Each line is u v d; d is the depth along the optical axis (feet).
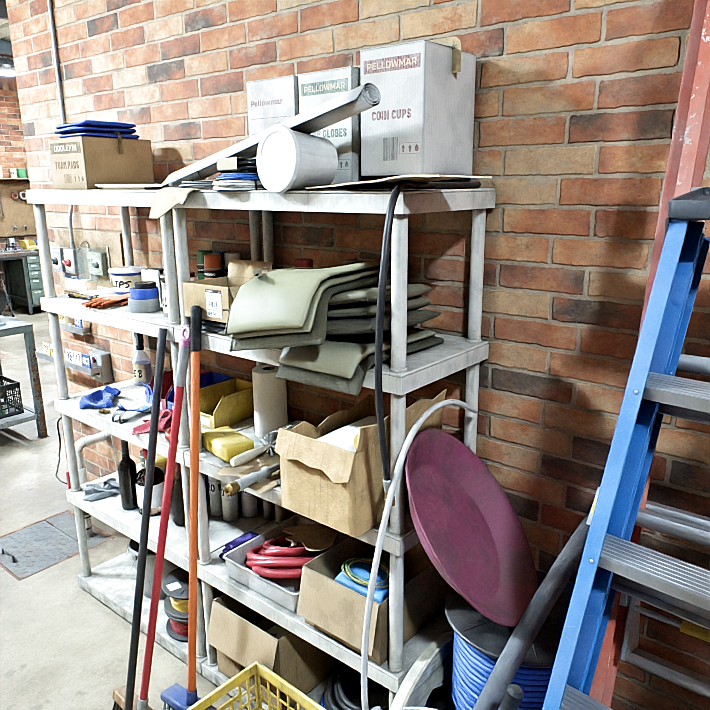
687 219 3.449
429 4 5.934
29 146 11.129
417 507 5.486
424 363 5.461
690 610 3.784
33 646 8.713
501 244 5.966
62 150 8.098
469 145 5.811
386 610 5.947
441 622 6.615
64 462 14.475
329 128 5.804
